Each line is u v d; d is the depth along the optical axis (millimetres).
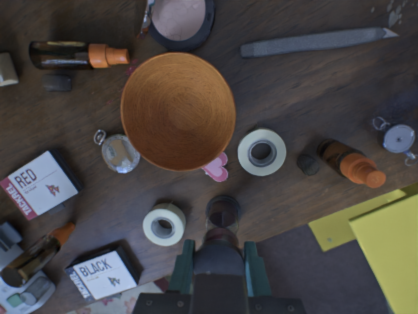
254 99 283
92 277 364
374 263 407
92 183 338
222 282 146
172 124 294
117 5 270
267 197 317
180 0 247
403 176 291
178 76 267
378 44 255
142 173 326
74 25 281
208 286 143
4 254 357
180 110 288
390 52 256
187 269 205
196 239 347
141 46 280
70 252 377
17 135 329
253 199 320
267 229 330
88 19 277
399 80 262
